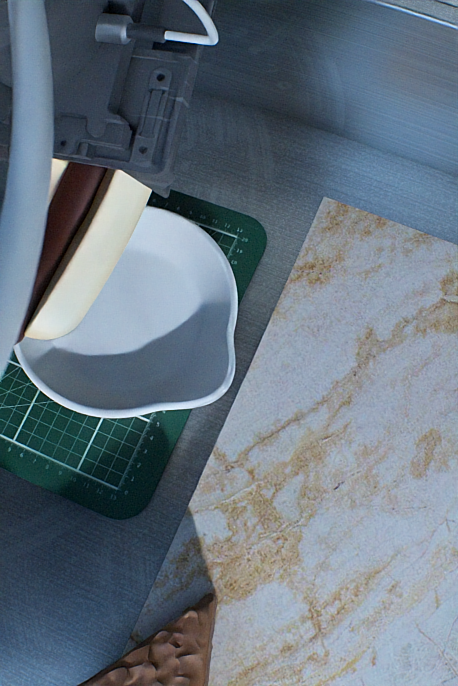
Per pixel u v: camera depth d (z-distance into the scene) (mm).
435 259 527
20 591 449
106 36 256
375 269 525
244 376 499
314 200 548
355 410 488
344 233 536
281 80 535
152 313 509
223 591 447
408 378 495
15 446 482
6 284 97
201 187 554
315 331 508
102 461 477
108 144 275
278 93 551
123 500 468
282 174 556
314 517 463
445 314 511
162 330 504
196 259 512
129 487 471
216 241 534
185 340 501
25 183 106
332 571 450
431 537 456
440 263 525
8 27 214
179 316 507
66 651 436
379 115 527
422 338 505
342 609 441
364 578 448
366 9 437
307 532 459
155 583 450
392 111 516
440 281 520
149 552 458
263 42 504
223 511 466
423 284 520
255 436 483
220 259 496
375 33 453
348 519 462
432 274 522
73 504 470
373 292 518
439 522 459
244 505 467
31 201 105
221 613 442
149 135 280
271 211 545
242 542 458
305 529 460
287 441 481
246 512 465
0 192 558
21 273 99
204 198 550
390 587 445
